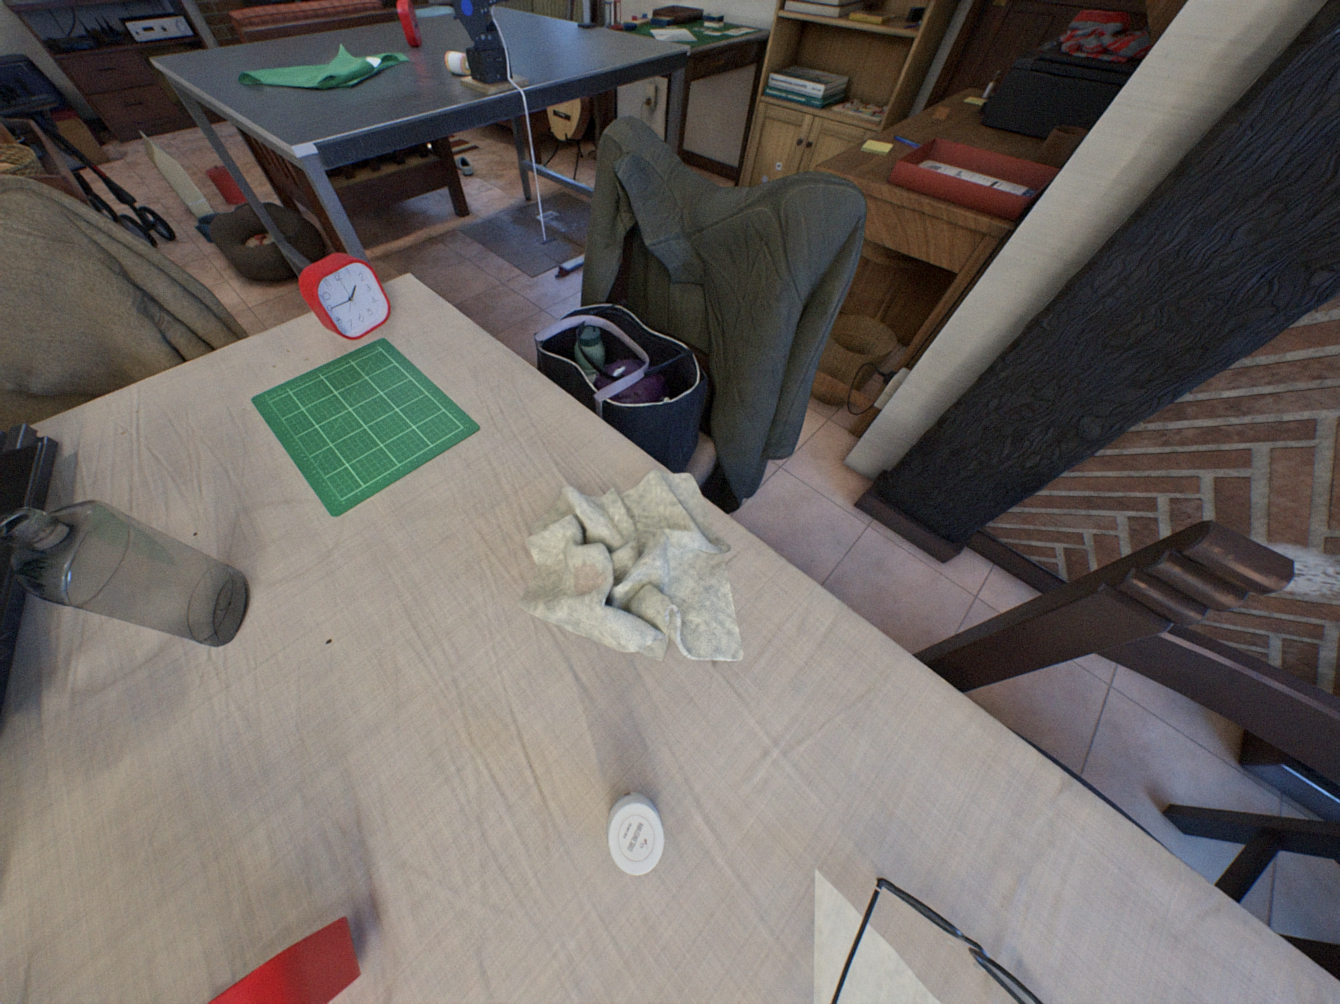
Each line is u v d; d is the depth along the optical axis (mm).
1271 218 587
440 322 725
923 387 1168
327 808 348
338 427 585
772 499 1435
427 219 2596
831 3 1901
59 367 641
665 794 354
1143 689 1102
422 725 382
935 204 1031
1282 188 567
